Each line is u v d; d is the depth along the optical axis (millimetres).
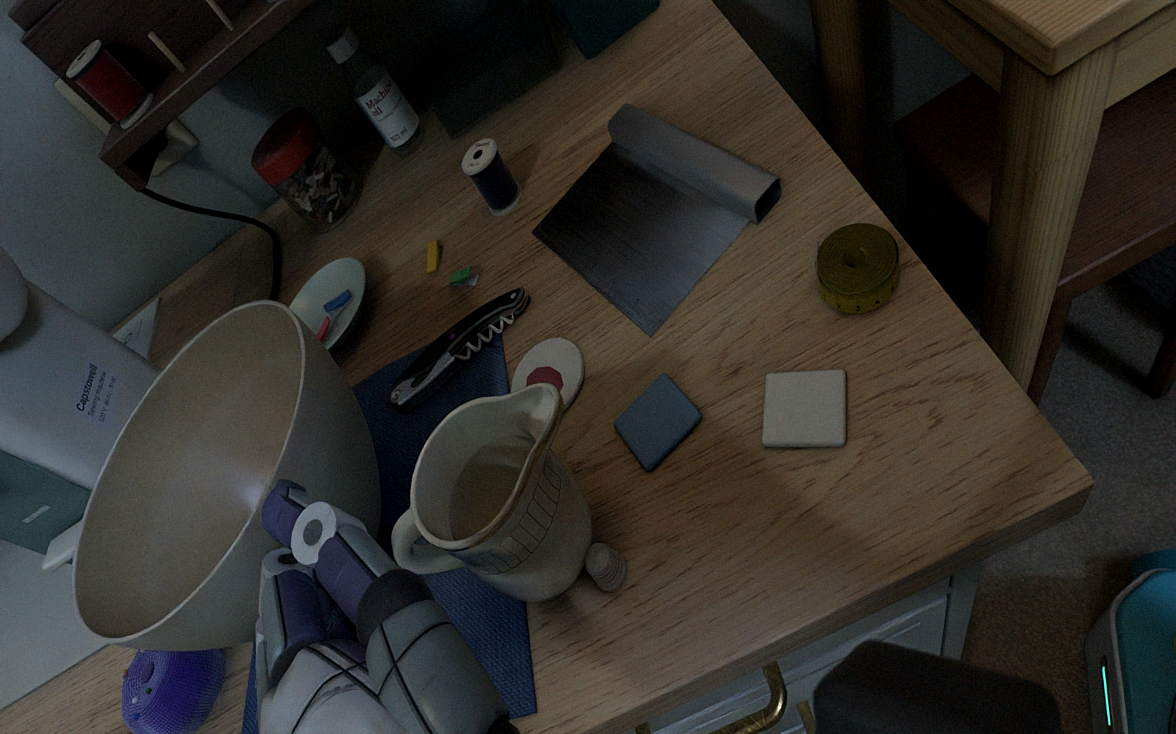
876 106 877
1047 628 824
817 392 316
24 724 499
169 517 405
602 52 564
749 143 427
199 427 423
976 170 689
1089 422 911
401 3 641
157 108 469
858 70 733
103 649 497
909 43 823
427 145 633
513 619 341
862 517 284
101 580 352
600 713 297
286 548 206
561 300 440
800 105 845
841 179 377
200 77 462
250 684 406
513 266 481
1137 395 898
